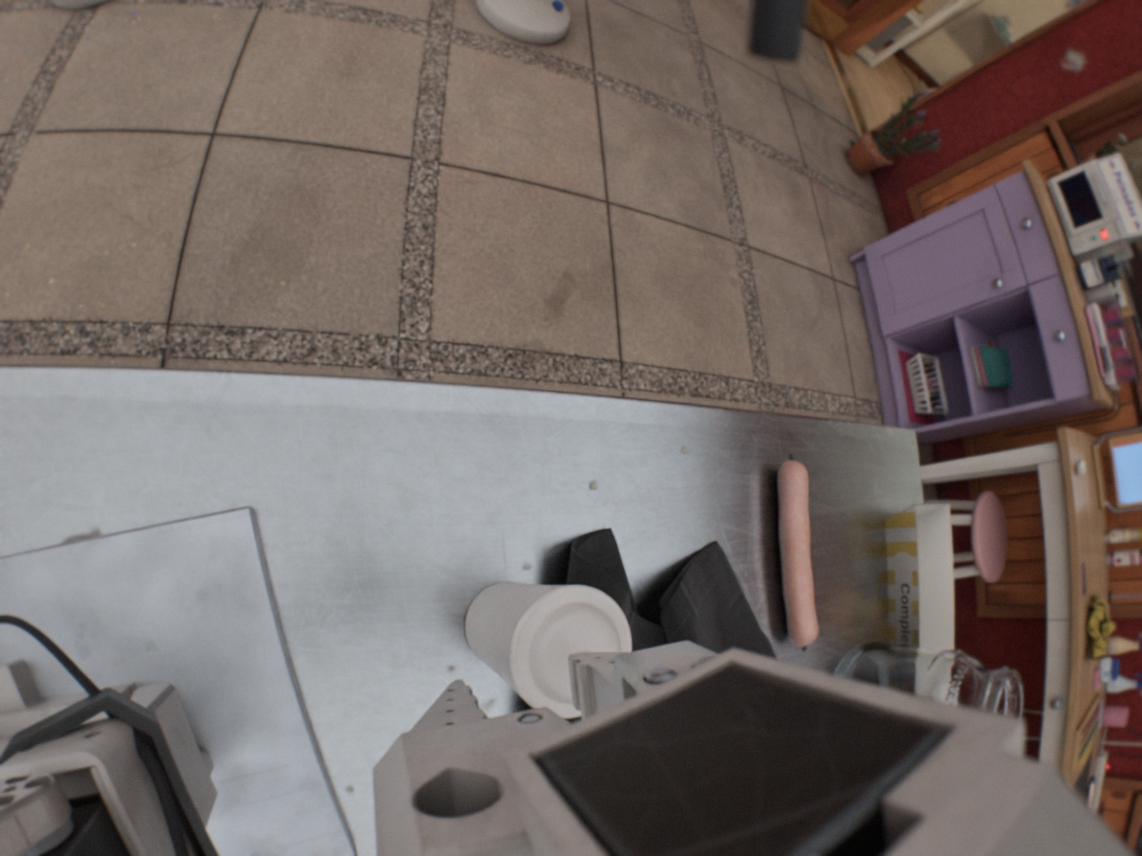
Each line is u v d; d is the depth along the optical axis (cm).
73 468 17.0
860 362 189.1
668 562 29.4
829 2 217.1
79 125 80.5
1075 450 113.1
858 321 193.7
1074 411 139.5
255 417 21.0
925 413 188.7
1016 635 166.1
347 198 109.5
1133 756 107.3
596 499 27.9
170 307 89.5
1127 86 105.3
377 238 111.6
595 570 23.6
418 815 5.4
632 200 147.7
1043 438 160.9
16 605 14.3
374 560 22.5
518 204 129.7
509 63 136.6
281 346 99.4
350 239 108.7
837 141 219.6
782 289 172.7
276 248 100.9
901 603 37.4
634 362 137.8
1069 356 119.8
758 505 33.3
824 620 34.9
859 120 239.2
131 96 86.8
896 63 310.4
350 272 107.9
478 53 132.2
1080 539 106.5
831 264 191.7
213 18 97.2
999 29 235.4
